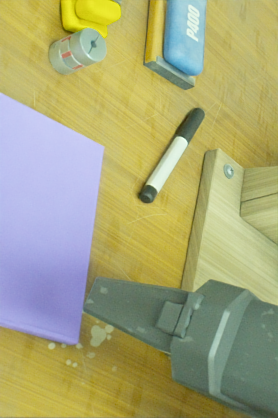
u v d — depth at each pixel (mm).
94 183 672
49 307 601
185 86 815
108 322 421
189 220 775
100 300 428
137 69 772
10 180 603
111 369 648
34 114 639
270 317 400
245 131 892
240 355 397
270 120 940
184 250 757
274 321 398
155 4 803
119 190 709
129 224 708
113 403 640
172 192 765
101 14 702
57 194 636
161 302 413
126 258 694
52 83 679
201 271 740
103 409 630
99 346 644
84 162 669
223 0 927
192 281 733
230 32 921
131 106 751
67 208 641
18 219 600
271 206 786
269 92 954
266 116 935
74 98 695
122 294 425
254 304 409
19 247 594
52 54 680
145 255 713
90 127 701
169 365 701
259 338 397
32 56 669
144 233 720
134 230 711
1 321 565
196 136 818
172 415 688
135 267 700
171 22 789
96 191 671
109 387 641
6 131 612
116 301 424
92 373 631
